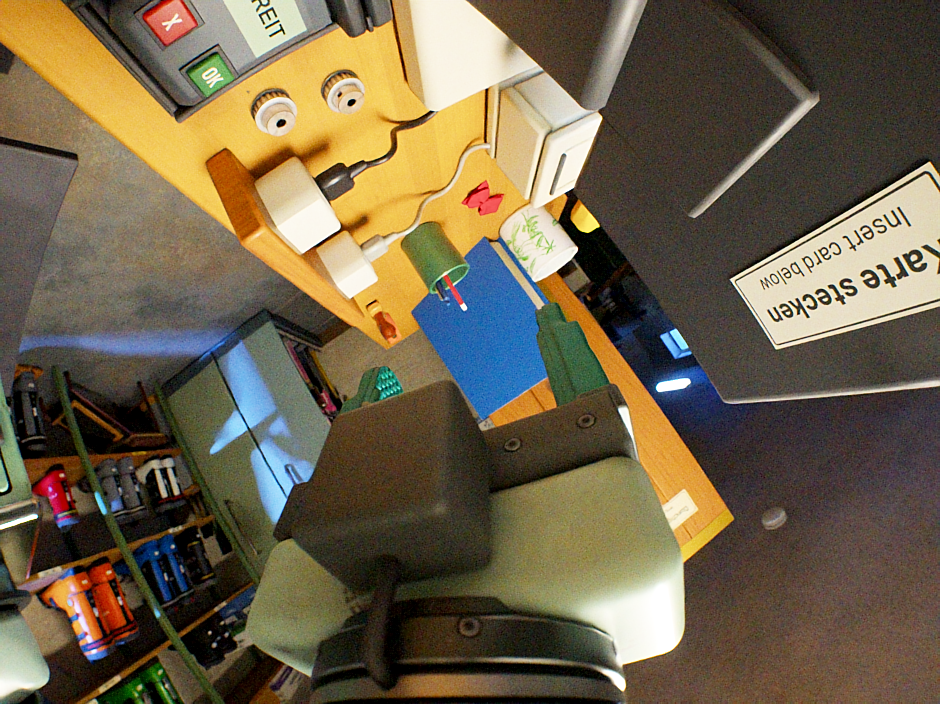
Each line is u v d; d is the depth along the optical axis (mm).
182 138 253
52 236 964
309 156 362
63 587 983
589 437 85
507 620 56
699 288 242
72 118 740
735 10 108
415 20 239
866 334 141
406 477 64
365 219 526
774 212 157
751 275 193
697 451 2551
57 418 1464
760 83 114
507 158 484
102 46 156
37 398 1255
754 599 1087
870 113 92
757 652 885
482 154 547
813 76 102
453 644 52
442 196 593
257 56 198
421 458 67
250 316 2309
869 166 103
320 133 344
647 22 138
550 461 84
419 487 61
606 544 62
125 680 934
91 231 1074
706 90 138
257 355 2263
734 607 1119
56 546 1217
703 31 119
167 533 1591
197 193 309
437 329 963
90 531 1439
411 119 401
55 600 970
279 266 330
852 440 1401
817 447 1571
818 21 88
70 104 706
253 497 2130
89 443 1641
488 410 938
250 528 2099
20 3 106
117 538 1283
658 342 5406
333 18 209
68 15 128
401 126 386
